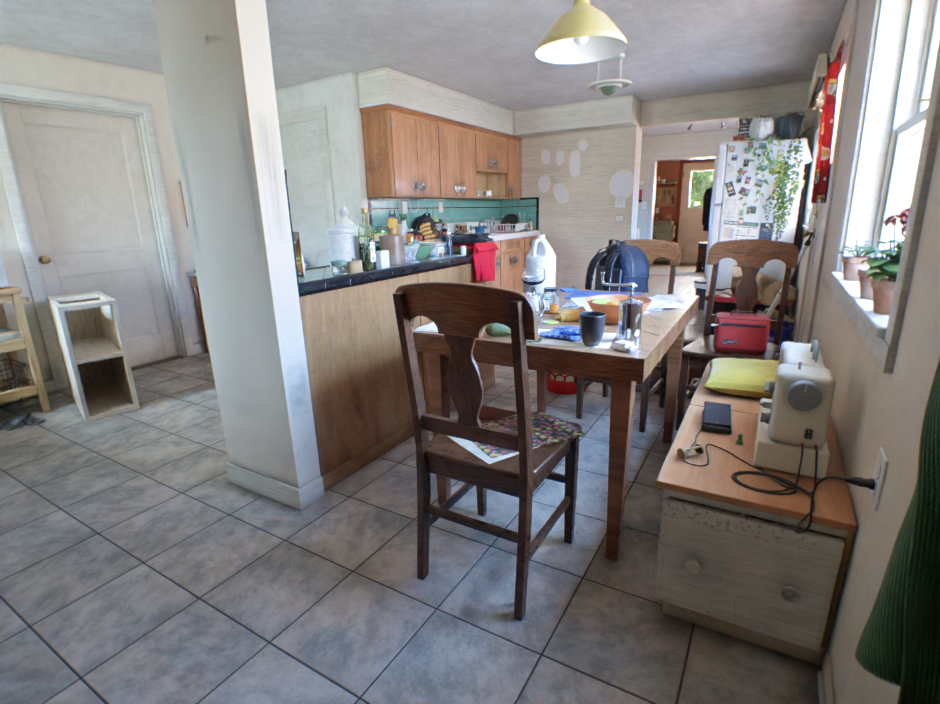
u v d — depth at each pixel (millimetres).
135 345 4181
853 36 2346
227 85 1689
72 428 2960
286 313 1902
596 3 2943
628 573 1648
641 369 1434
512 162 6226
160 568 1732
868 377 1230
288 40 3400
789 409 1292
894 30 1680
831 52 3377
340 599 1574
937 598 383
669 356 2439
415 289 1352
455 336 1347
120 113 3839
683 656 1329
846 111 2362
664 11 3080
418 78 4469
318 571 1702
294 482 2063
